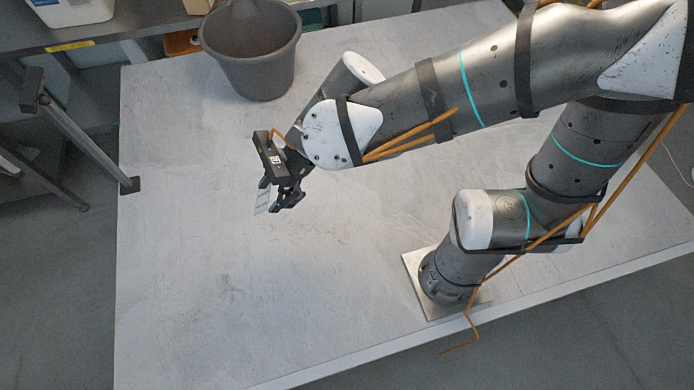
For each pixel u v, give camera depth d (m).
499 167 1.187
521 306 0.960
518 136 1.255
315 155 0.489
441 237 1.057
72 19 1.348
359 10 1.574
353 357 0.893
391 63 1.445
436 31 1.552
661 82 0.315
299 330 0.922
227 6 1.242
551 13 0.342
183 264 1.010
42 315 1.727
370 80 0.572
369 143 0.468
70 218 1.992
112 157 2.061
